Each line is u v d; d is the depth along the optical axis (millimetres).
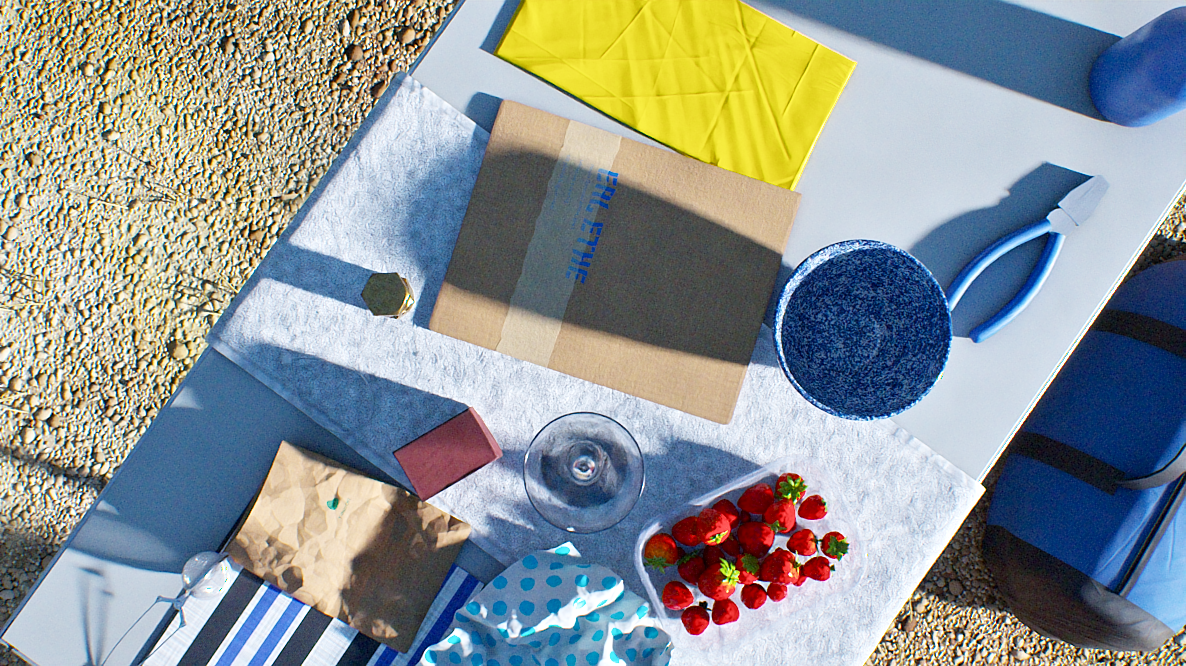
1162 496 1699
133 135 1922
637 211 1181
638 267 1178
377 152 1183
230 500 1174
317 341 1177
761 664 1169
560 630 1142
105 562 1171
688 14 1194
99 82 1924
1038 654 1906
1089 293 1190
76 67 1925
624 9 1193
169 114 1924
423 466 1122
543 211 1179
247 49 1929
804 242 1189
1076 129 1196
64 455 1902
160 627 1169
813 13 1198
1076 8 1201
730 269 1180
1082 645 1779
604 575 1147
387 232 1181
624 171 1184
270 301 1177
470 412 1124
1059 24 1200
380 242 1181
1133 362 1761
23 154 1919
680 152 1190
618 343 1175
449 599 1171
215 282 1914
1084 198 1182
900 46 1197
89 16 1928
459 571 1172
